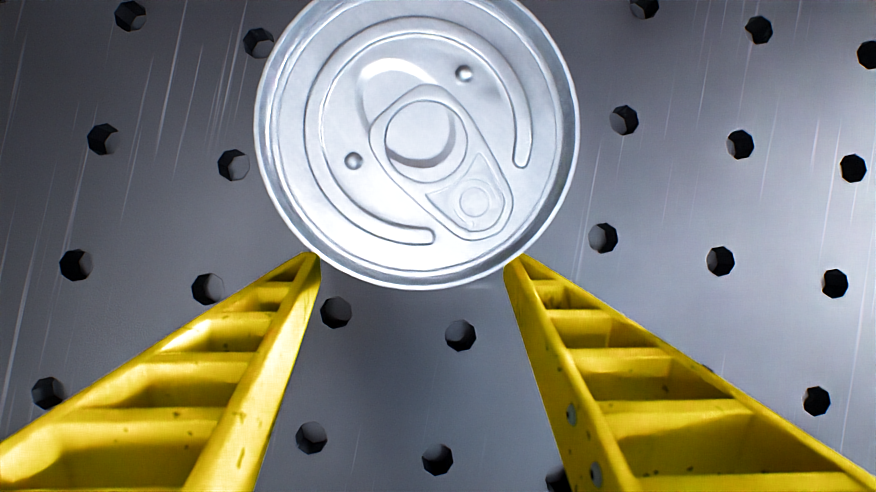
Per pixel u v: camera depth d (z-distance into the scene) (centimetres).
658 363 9.1
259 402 8.3
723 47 21.5
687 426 7.7
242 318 10.1
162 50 20.1
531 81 10.9
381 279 10.5
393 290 20.4
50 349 19.5
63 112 19.8
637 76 21.3
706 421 7.7
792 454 7.1
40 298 19.5
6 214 19.6
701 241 21.2
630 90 21.2
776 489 6.2
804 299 21.4
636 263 21.0
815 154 21.6
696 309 21.1
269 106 10.6
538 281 12.0
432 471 20.6
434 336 20.4
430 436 20.3
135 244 19.8
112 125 19.9
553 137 10.9
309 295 12.3
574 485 7.9
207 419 7.3
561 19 21.1
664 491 6.2
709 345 21.1
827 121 21.7
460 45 10.9
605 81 21.2
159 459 7.5
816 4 21.9
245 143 20.2
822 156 21.7
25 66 19.8
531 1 21.1
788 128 21.6
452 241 10.7
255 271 20.1
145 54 20.1
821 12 21.9
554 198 10.8
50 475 7.3
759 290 21.3
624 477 6.4
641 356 9.0
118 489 6.1
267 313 10.3
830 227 21.6
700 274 21.2
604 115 21.1
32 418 19.4
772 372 21.2
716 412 7.6
